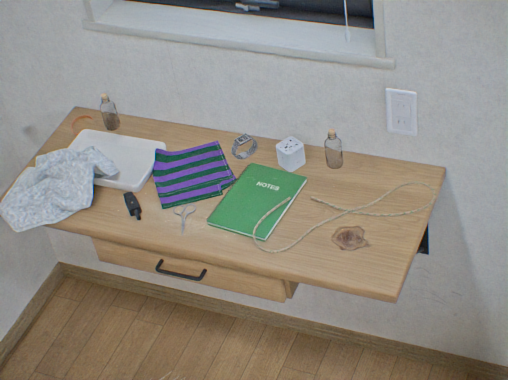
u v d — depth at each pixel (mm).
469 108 2077
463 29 1950
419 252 2374
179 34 2241
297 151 2242
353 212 2136
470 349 2620
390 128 2191
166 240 2154
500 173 2165
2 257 2846
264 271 2066
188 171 2309
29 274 2989
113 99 2498
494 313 2486
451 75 2037
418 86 2090
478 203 2251
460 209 2286
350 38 2136
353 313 2713
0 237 2821
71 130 2493
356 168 2246
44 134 2708
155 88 2411
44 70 2526
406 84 2099
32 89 2597
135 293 3062
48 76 2536
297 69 2190
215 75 2301
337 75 2157
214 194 2241
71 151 2367
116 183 2277
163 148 2346
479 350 2608
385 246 2055
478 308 2496
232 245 2116
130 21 2306
